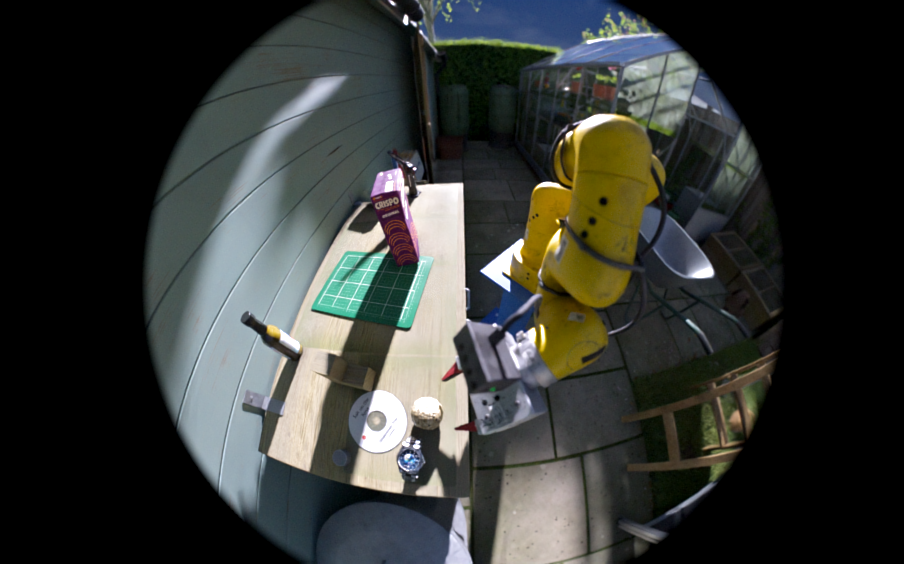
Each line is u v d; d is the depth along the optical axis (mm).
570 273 200
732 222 1572
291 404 328
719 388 458
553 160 246
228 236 268
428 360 404
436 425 302
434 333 441
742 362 891
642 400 919
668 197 2320
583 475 757
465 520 616
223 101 168
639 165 133
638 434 836
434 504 488
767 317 872
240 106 212
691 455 654
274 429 288
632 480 678
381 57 801
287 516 246
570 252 197
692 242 1032
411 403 351
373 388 366
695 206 1750
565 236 208
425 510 424
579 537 539
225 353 251
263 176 336
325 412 328
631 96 2651
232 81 164
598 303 189
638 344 1192
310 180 514
